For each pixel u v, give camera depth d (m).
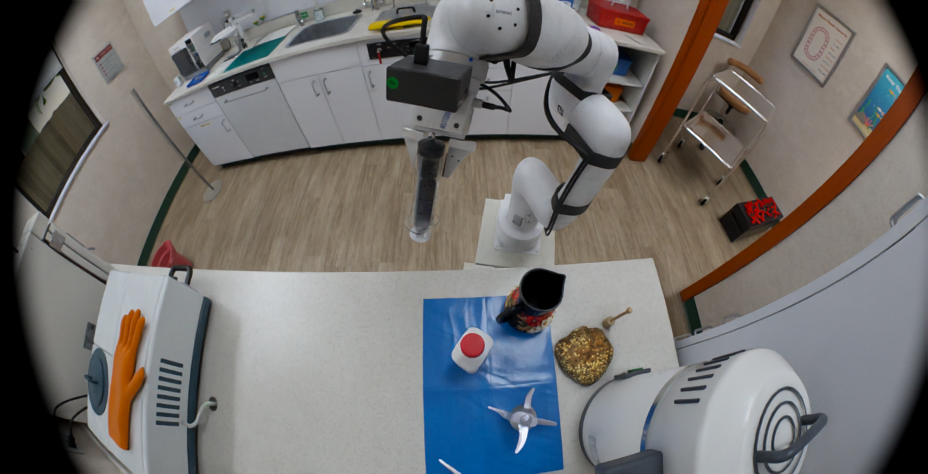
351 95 1.577
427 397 0.469
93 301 0.322
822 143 1.133
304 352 0.494
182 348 0.385
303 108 1.591
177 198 1.798
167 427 0.269
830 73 0.860
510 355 0.513
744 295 0.995
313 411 0.436
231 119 1.511
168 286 0.376
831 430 0.125
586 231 1.707
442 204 1.779
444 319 0.546
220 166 1.981
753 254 0.939
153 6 0.682
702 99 2.221
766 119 1.077
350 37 1.237
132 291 0.345
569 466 0.404
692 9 1.039
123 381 0.220
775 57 1.384
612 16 1.322
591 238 1.683
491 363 0.505
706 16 0.969
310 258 1.566
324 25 1.464
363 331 0.527
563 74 0.425
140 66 1.062
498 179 1.891
